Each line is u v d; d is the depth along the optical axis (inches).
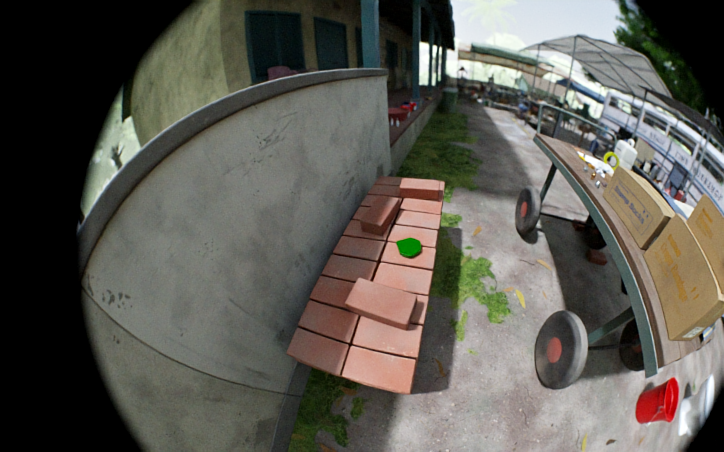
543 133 160.47
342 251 31.66
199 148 9.03
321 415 27.06
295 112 19.76
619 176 17.75
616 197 19.07
